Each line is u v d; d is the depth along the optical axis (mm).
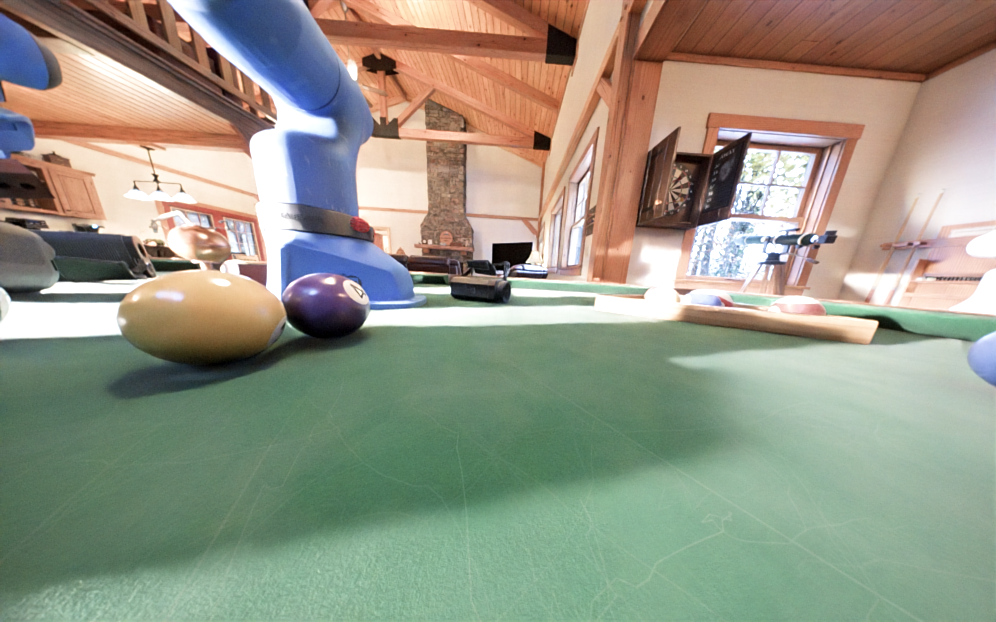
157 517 53
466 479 67
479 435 85
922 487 74
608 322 324
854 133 1703
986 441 100
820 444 92
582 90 2853
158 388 103
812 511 64
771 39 1461
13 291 267
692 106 1668
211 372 120
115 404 90
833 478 75
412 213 7207
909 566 52
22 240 273
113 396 95
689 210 1804
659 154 1535
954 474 80
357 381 119
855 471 79
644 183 1689
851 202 1838
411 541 51
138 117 2909
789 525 59
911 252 1627
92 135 3153
